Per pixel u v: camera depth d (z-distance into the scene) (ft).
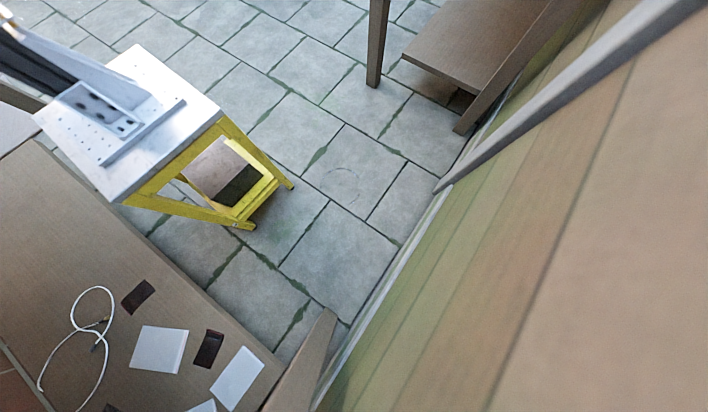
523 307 0.526
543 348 0.426
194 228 2.627
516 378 0.437
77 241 1.984
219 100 3.209
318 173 2.821
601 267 0.422
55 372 1.676
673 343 0.283
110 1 3.930
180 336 1.736
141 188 1.177
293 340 2.250
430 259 1.383
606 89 0.783
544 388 0.382
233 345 1.711
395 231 2.575
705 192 0.349
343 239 2.556
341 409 1.171
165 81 1.317
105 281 1.874
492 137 1.576
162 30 3.679
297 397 0.947
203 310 1.791
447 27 2.735
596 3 1.583
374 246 2.525
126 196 1.135
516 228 0.753
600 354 0.342
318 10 3.766
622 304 0.356
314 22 3.677
